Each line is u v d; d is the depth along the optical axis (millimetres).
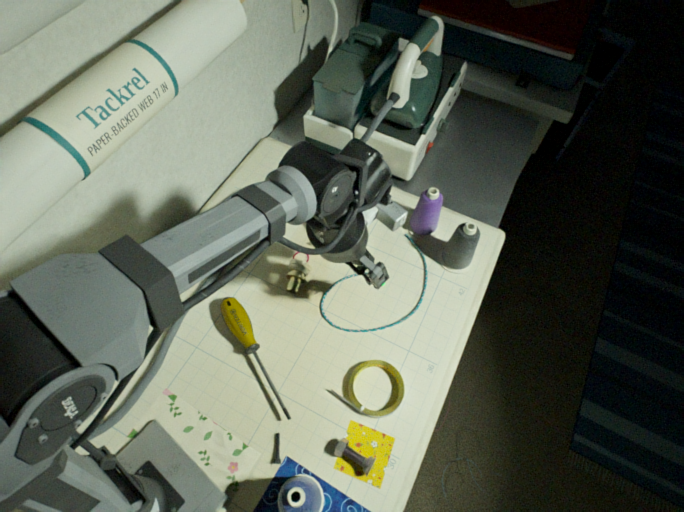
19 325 257
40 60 466
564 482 1390
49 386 237
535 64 1051
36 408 237
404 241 811
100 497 397
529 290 1753
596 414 1499
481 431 1465
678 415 1504
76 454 388
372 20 1161
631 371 1582
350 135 869
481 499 1359
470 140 985
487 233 825
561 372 1579
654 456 1432
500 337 1644
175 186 762
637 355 1615
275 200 370
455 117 1024
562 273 1799
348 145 475
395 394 662
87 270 284
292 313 729
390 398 659
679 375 1578
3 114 454
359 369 669
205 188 848
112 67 452
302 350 695
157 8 576
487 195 901
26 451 249
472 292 758
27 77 461
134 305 273
